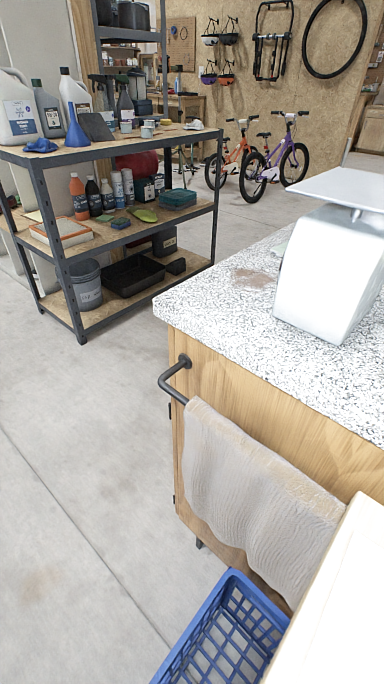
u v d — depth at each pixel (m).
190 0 4.224
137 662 0.817
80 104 1.473
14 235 1.619
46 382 1.531
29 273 1.804
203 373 0.500
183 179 3.989
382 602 0.205
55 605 0.900
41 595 0.916
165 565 0.977
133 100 1.938
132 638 0.851
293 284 0.393
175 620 0.880
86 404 1.436
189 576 0.957
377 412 0.322
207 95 4.690
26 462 1.222
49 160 1.197
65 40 1.463
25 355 1.670
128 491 1.145
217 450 0.447
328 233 0.348
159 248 2.302
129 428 1.345
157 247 2.300
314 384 0.350
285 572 0.477
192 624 0.616
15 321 1.889
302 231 0.364
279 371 0.369
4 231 1.962
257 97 4.246
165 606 0.903
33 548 1.005
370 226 0.344
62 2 1.394
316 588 0.212
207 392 0.519
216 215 2.109
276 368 0.370
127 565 0.975
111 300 1.916
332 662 0.184
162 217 1.848
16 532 1.038
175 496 0.912
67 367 1.609
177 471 0.803
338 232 0.342
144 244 2.506
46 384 1.521
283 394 0.401
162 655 0.828
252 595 0.671
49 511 1.089
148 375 1.578
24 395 1.468
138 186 1.986
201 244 2.764
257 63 4.053
